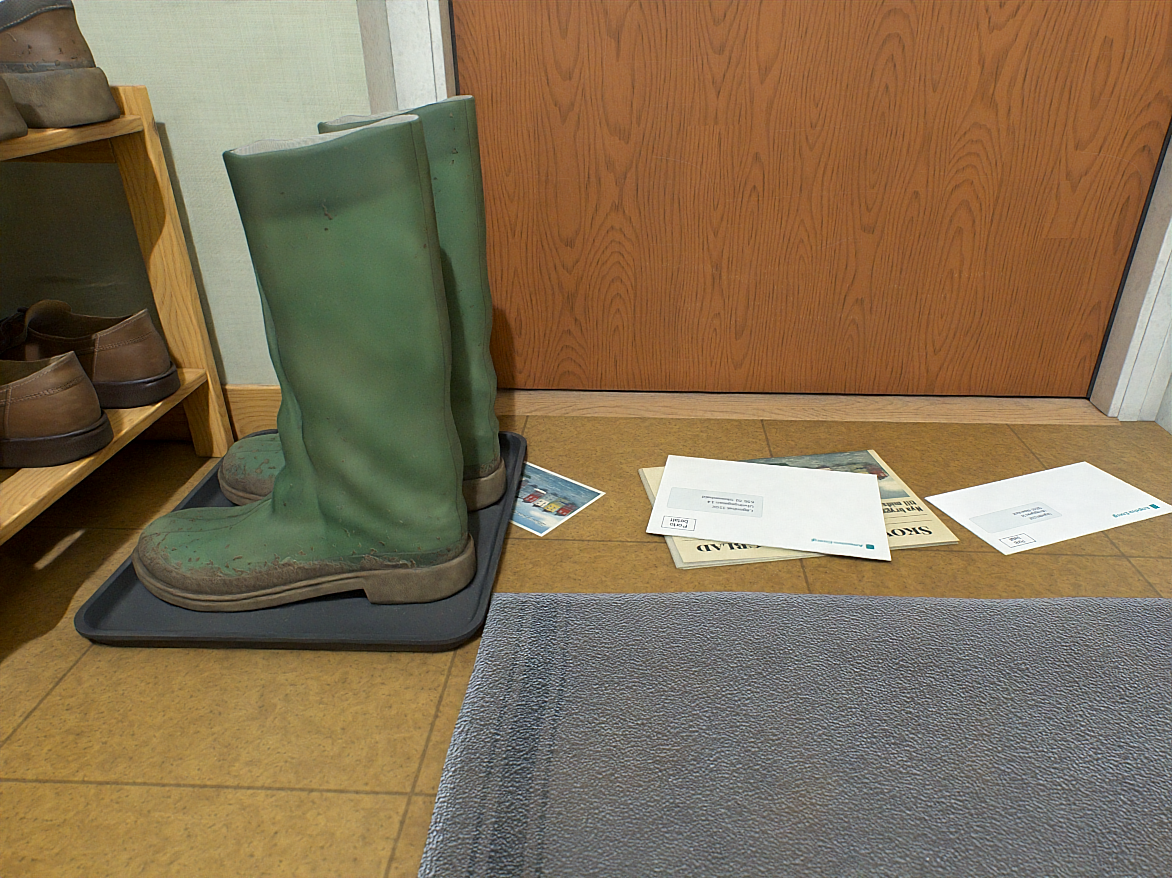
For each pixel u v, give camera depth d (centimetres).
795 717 59.3
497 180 98.8
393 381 61.5
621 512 84.9
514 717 59.1
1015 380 106.3
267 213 55.4
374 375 60.9
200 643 66.4
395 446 63.8
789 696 61.1
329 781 55.4
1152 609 69.2
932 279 100.9
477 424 80.8
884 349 105.4
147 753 57.9
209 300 92.7
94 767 56.9
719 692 61.5
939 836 50.8
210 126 84.0
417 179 55.9
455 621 69.3
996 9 87.5
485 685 62.0
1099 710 59.8
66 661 66.3
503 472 85.6
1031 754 56.3
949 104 91.9
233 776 56.0
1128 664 63.7
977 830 51.2
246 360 95.9
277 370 63.3
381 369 60.7
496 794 53.3
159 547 71.6
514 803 52.7
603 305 105.1
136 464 95.4
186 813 53.5
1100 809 52.5
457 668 64.8
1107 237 97.4
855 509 83.6
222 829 52.4
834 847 50.2
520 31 91.3
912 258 99.9
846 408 105.6
